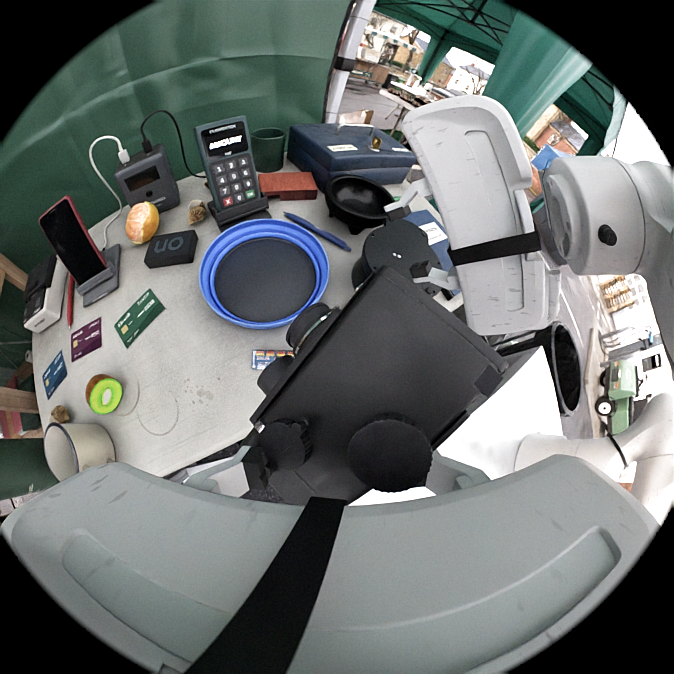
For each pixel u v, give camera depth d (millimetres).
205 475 69
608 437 147
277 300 290
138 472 53
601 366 2029
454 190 111
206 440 224
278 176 340
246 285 286
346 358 89
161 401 223
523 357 450
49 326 186
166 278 268
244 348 267
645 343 1189
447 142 90
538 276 109
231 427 236
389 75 3640
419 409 77
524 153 61
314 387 94
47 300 162
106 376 181
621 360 1448
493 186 94
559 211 86
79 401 182
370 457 73
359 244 355
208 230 305
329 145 306
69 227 135
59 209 106
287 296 295
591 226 50
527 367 393
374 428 74
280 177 340
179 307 262
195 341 255
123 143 214
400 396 80
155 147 194
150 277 263
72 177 173
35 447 80
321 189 373
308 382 96
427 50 1109
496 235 114
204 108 270
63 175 147
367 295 87
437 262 289
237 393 250
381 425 73
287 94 336
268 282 294
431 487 78
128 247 266
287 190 331
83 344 205
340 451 88
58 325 195
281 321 276
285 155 405
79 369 195
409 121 91
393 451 70
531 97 181
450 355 74
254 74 239
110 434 187
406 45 1968
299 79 297
